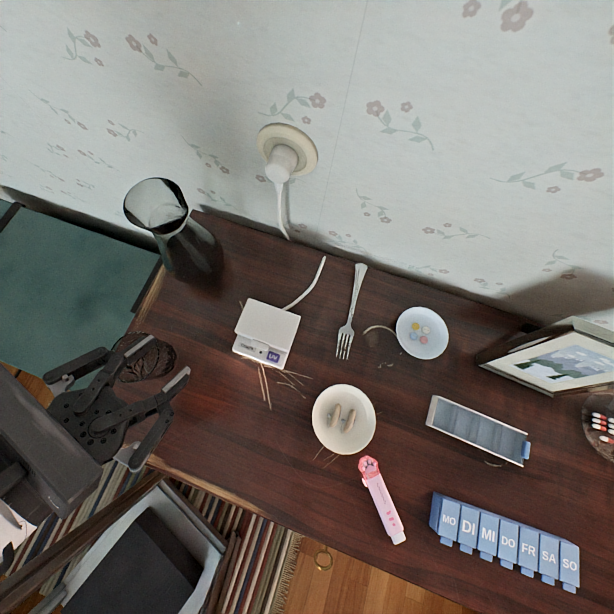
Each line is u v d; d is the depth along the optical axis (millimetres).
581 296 446
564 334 357
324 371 498
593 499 440
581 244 351
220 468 450
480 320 529
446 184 340
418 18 210
